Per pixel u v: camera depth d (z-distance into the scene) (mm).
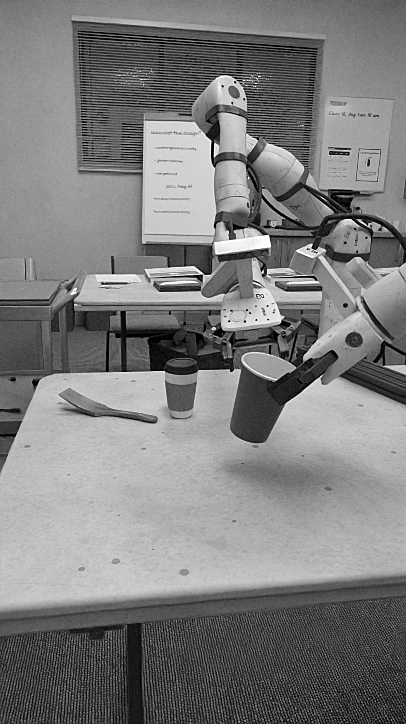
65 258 4671
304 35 4386
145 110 4397
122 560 614
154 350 2461
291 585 590
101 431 947
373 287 661
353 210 4940
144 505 724
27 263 2516
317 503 740
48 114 4319
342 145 4742
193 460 852
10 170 4397
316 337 2871
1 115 4269
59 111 4324
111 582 579
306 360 683
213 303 2189
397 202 4987
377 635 1460
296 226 4343
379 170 4860
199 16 4280
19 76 4208
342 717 1225
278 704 1252
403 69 4644
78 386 1166
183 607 580
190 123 4184
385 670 1351
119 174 4536
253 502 739
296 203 1201
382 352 2934
